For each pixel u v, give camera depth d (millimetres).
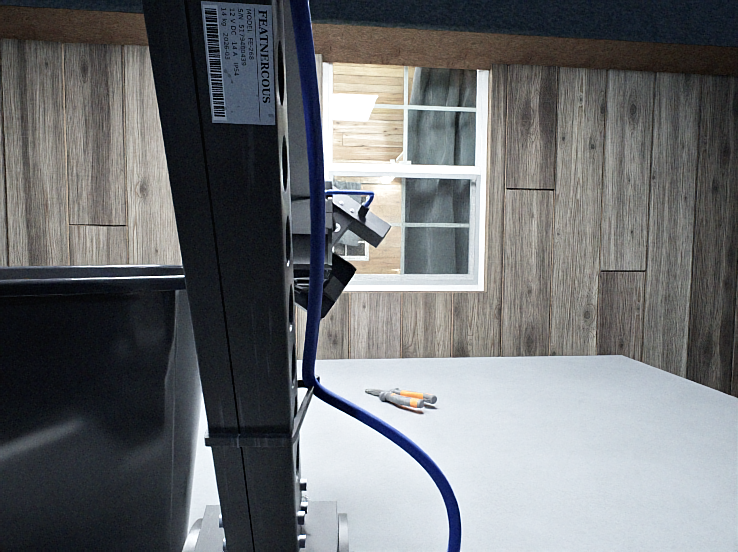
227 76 128
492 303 1791
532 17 1672
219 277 155
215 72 127
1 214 1592
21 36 1555
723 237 1874
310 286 203
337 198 656
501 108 1748
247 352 169
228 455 191
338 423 942
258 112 132
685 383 1240
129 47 1601
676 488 699
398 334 1759
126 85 1608
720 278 1884
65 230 1618
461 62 1725
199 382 480
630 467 765
